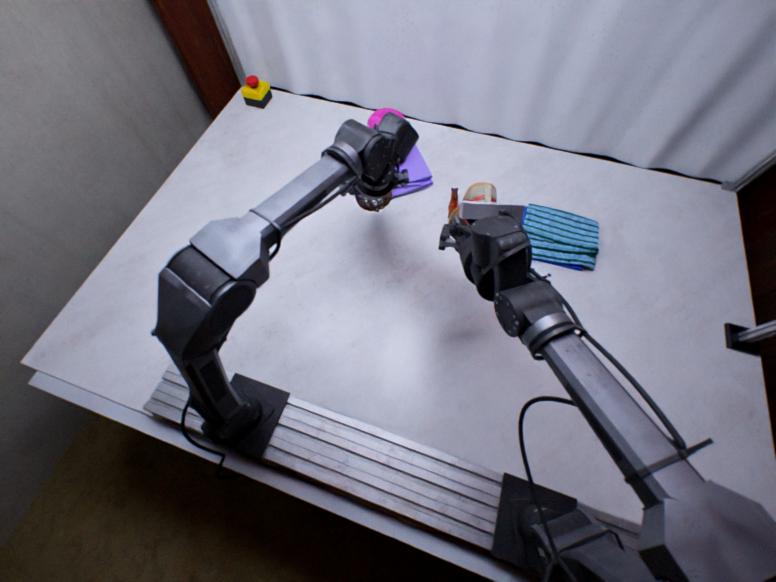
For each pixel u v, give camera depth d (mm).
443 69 967
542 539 469
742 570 230
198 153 1080
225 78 1287
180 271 375
